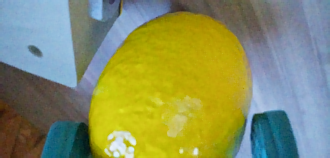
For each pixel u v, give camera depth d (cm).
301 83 14.7
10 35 10.4
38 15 9.2
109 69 10.2
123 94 9.1
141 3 13.9
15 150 27.7
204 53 9.6
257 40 13.6
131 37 10.8
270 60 14.2
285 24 12.5
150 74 9.1
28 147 29.0
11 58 11.6
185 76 9.0
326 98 14.9
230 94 9.5
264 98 16.3
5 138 27.0
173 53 9.4
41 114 26.4
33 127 29.8
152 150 8.5
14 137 27.8
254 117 10.1
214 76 9.4
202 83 9.1
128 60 9.8
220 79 9.4
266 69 14.7
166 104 8.6
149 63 9.3
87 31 10.8
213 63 9.5
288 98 15.8
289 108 16.4
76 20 9.5
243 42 13.9
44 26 9.5
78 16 9.5
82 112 23.5
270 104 16.6
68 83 11.7
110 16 11.1
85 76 19.6
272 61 14.2
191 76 9.1
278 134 9.0
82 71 11.7
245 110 10.2
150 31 10.3
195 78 9.1
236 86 9.8
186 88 8.9
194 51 9.5
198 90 9.0
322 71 13.7
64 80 11.6
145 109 8.7
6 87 24.5
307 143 18.3
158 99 8.7
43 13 9.1
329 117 16.0
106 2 10.1
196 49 9.6
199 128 8.7
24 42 10.5
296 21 12.2
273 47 13.6
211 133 8.9
